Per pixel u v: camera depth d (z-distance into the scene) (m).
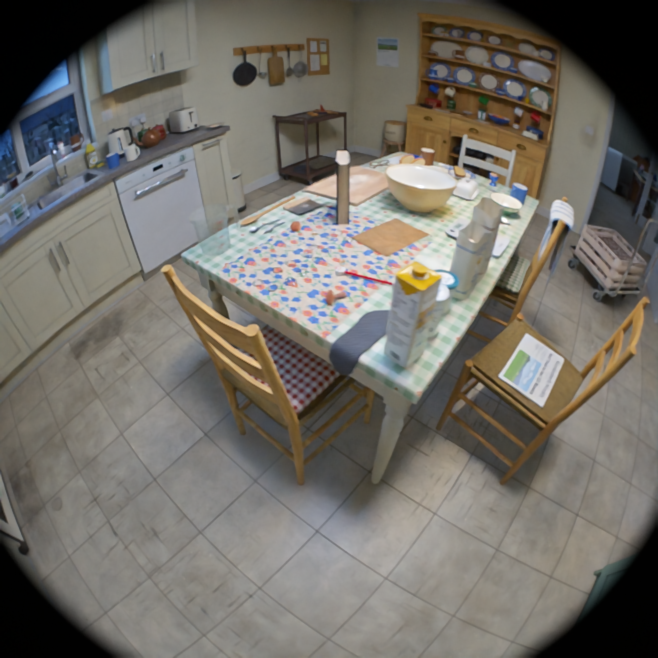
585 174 2.390
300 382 1.071
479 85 2.503
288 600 0.984
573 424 1.411
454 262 0.848
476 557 1.051
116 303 2.145
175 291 0.863
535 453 1.336
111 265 1.938
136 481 1.295
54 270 1.586
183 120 1.978
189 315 0.940
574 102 1.964
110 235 1.828
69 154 1.690
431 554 1.088
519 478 1.264
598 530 0.993
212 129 2.009
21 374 1.643
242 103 2.591
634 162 3.717
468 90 2.557
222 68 2.192
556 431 1.399
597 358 0.981
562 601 0.807
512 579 0.950
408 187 1.141
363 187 1.402
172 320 1.999
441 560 1.065
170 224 2.154
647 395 1.451
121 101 1.723
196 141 1.922
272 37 2.293
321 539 1.161
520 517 1.138
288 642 0.856
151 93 1.874
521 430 1.429
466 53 2.321
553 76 1.908
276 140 3.165
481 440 1.255
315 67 2.889
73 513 1.132
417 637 0.845
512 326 1.265
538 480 1.241
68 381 1.672
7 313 1.382
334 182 1.446
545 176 2.757
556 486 1.203
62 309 1.745
